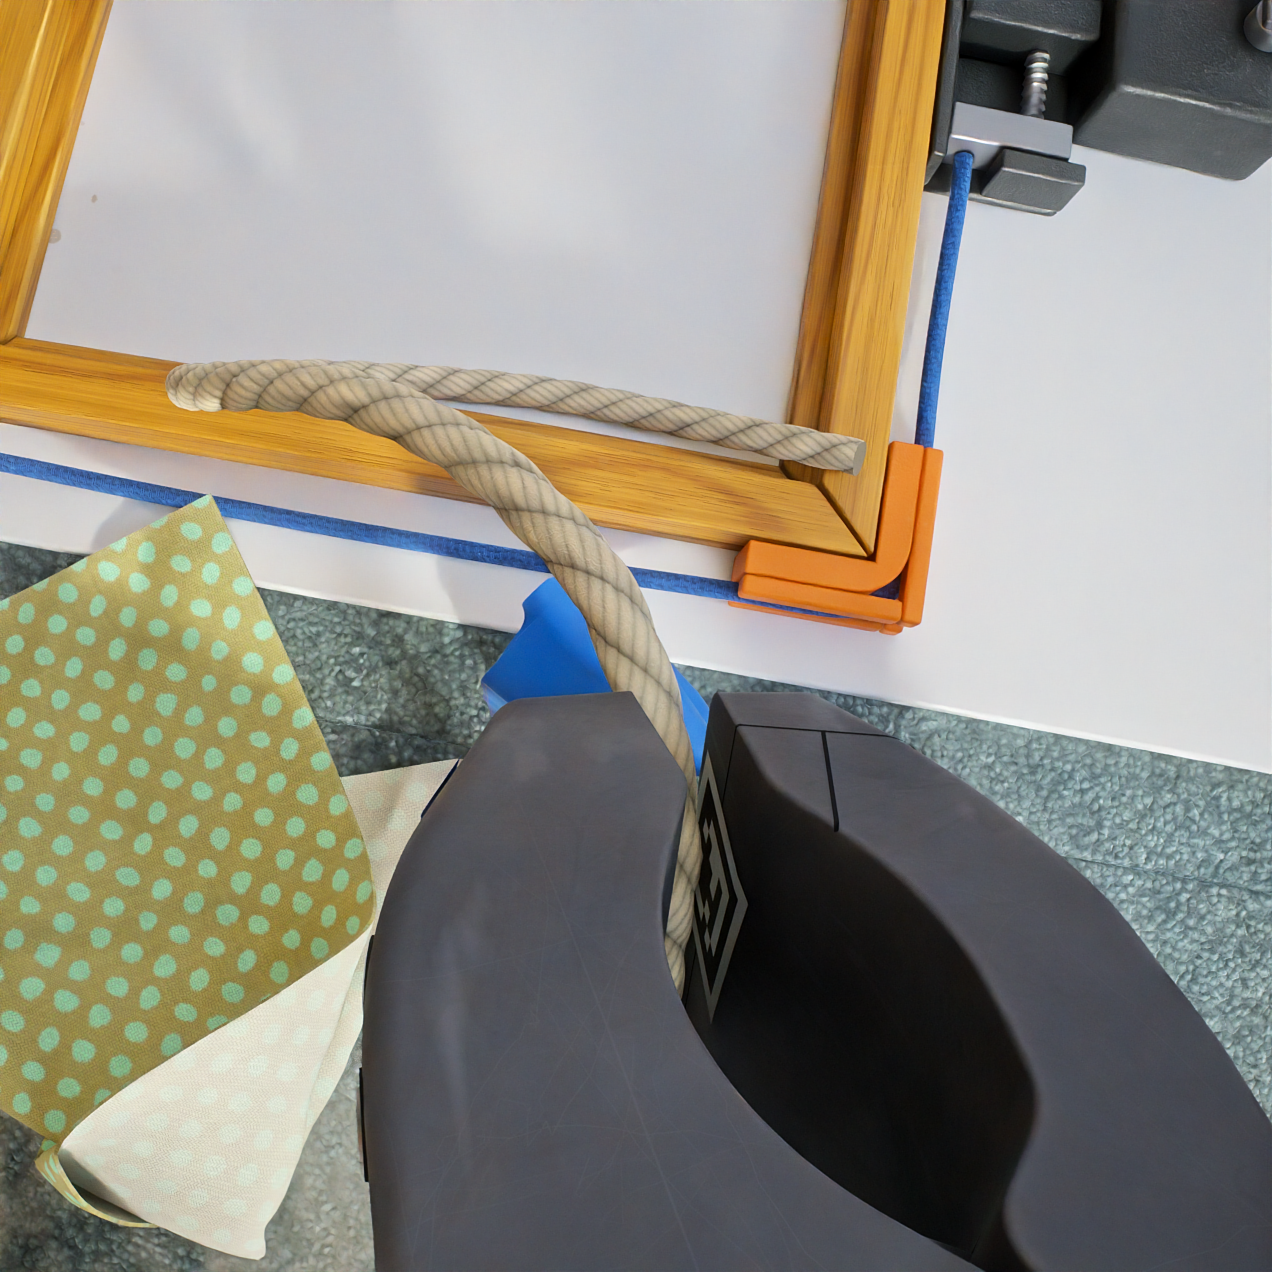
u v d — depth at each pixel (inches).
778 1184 3.07
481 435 6.35
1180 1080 3.35
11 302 11.77
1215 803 11.61
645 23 12.28
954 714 11.73
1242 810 11.60
